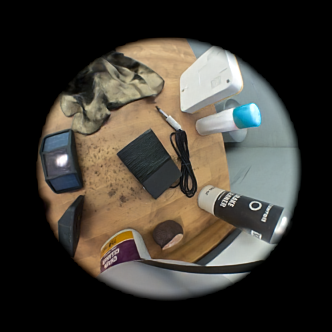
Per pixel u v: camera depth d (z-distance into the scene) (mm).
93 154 160
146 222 213
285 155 551
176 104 212
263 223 121
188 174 237
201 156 253
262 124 813
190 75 172
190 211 258
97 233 171
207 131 216
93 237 168
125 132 179
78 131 142
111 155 173
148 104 189
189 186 248
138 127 187
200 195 258
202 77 146
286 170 406
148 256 142
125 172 187
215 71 120
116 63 134
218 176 287
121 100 164
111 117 165
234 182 517
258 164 597
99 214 172
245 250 160
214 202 217
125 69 144
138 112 183
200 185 262
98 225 172
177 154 221
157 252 233
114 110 165
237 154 923
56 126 124
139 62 152
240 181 504
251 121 129
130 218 198
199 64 145
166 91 200
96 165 164
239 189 447
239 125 150
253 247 156
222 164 289
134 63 148
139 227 208
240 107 138
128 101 170
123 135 178
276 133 721
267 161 585
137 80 154
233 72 99
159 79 169
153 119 197
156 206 219
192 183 242
